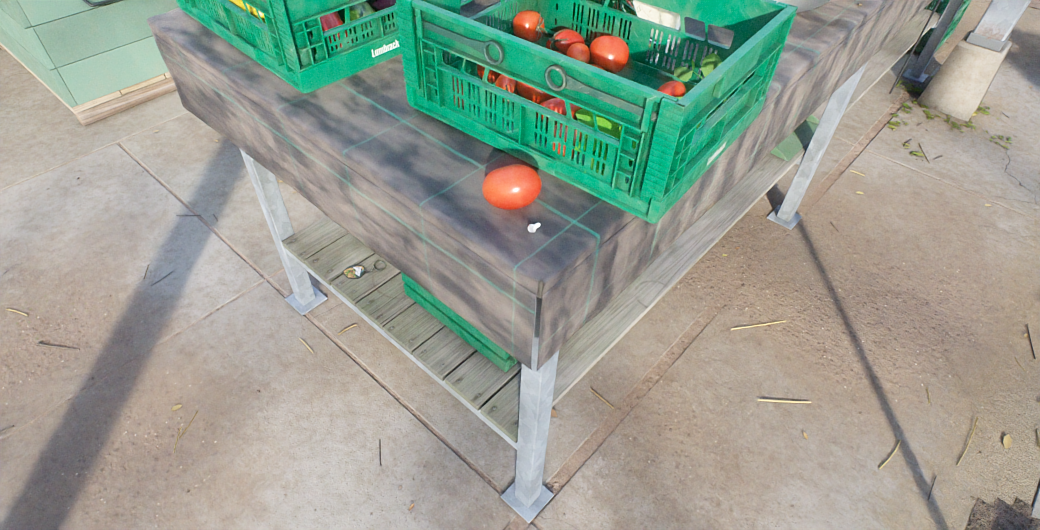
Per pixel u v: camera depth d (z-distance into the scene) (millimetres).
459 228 700
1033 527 1248
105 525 1227
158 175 2000
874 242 1828
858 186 2014
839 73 1188
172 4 2170
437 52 768
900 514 1265
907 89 2439
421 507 1262
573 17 991
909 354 1546
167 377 1467
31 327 1564
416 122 850
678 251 1437
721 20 803
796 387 1475
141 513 1243
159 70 2252
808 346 1558
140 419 1389
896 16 1322
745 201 1566
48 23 1930
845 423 1410
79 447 1340
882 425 1408
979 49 2170
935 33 2375
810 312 1636
